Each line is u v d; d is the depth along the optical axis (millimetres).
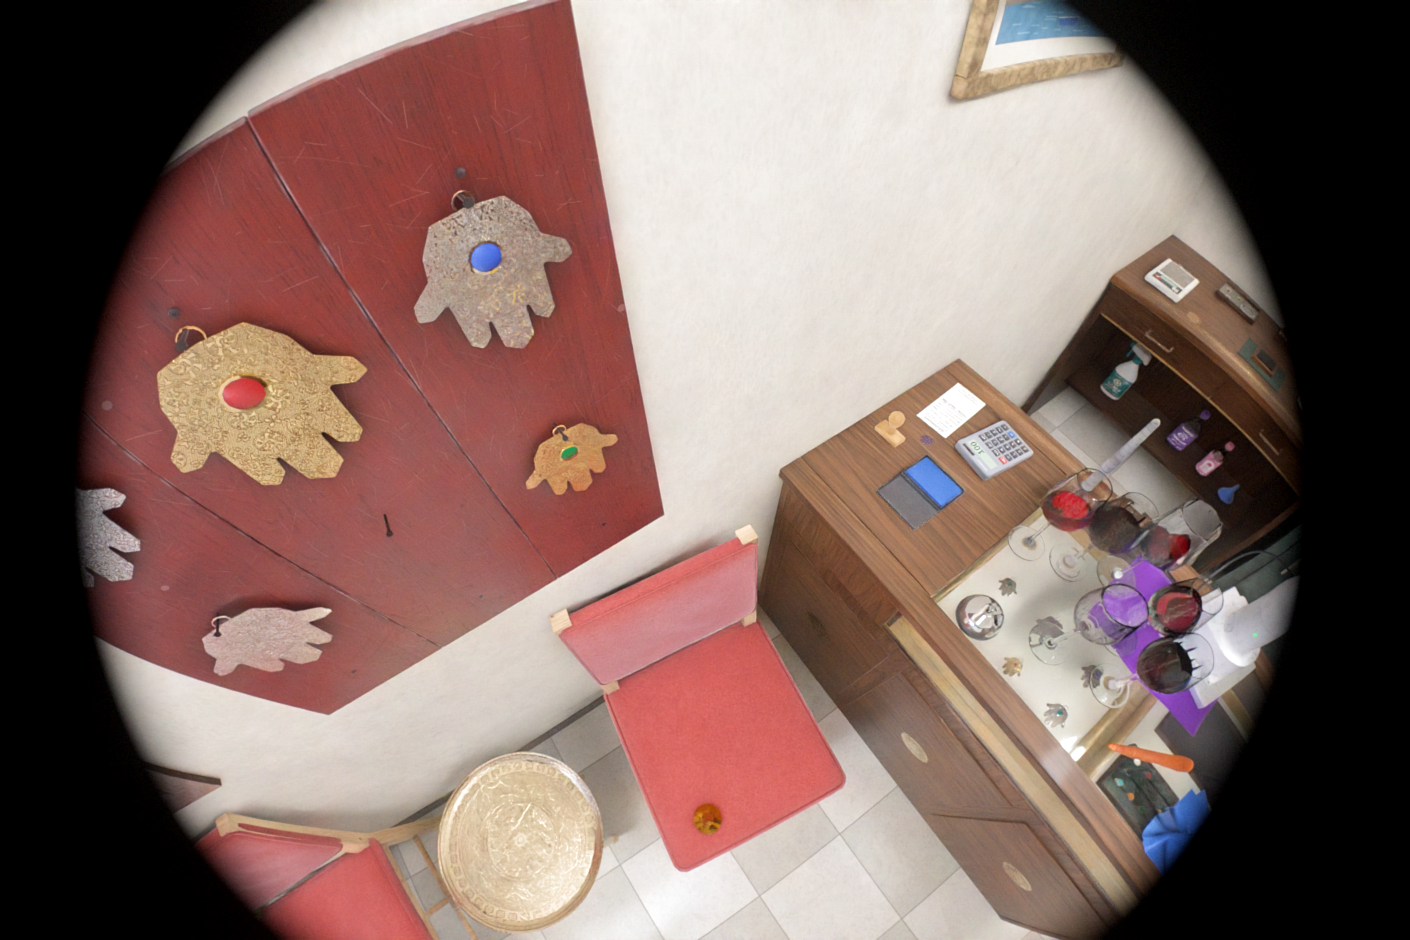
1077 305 1560
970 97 564
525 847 1158
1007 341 1393
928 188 686
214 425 347
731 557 1034
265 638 538
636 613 1013
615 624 1011
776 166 519
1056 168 841
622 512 818
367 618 642
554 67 320
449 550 640
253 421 365
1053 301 1380
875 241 711
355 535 529
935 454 1114
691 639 1245
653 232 498
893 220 697
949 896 1414
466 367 461
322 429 407
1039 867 988
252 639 527
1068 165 857
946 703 1033
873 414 1173
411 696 923
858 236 681
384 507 525
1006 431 1121
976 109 614
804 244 634
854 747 1650
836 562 1138
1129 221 1281
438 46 274
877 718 1412
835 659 1464
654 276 539
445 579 680
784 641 1832
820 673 1681
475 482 578
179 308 288
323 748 875
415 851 1531
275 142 260
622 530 863
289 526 468
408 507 546
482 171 347
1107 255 1377
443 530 606
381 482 499
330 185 297
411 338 409
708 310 625
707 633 1262
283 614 530
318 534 497
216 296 299
